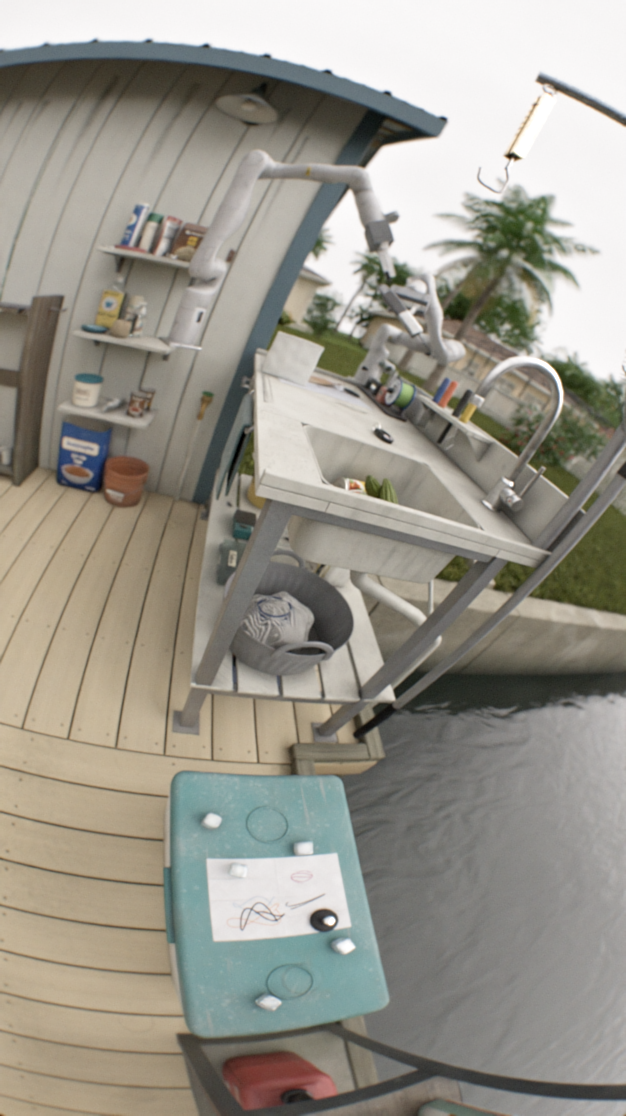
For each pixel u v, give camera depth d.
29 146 0.699
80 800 0.708
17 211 0.914
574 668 3.549
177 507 1.931
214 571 1.221
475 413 10.146
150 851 0.671
